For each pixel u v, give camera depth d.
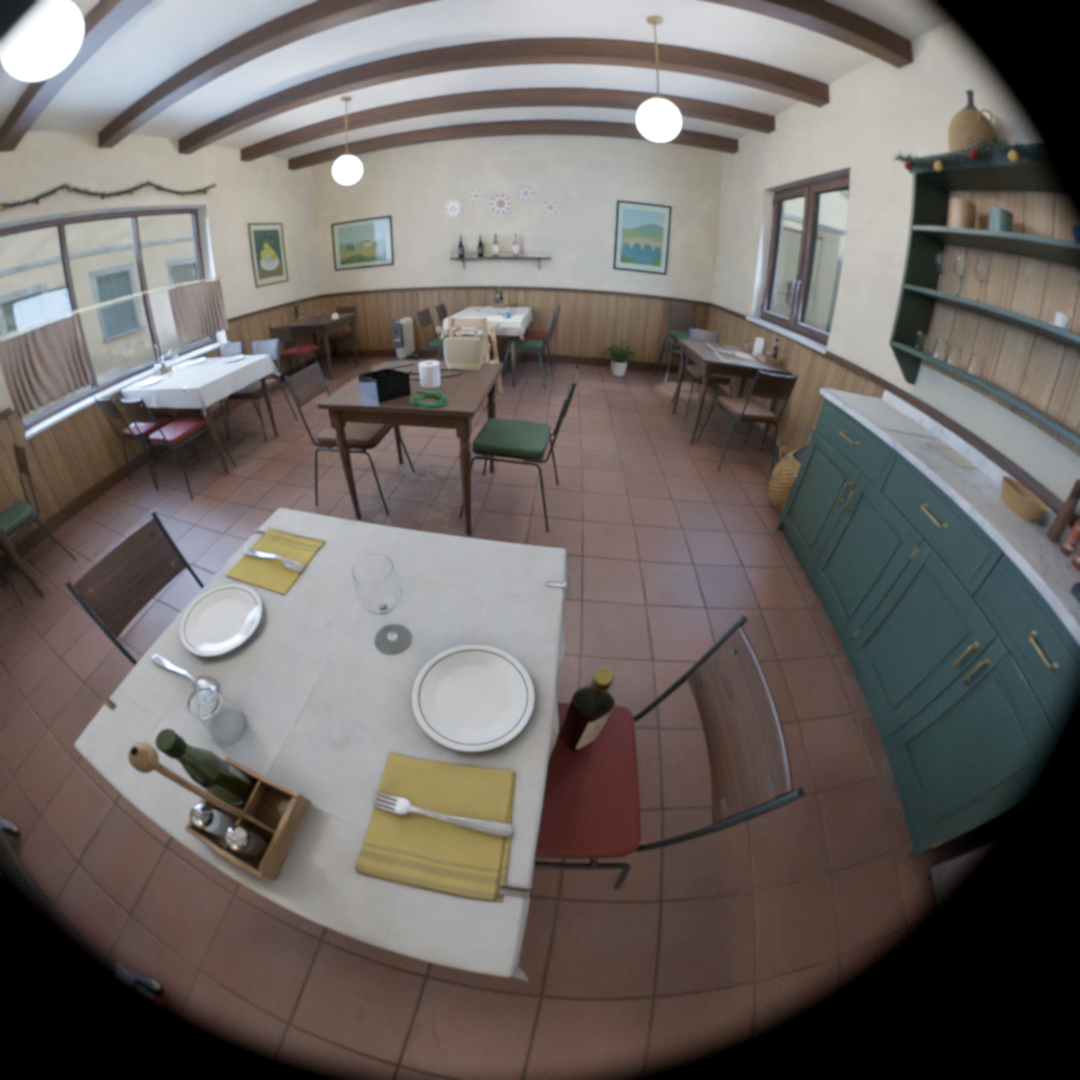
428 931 0.246
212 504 2.284
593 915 0.570
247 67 1.539
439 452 2.911
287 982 0.333
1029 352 0.520
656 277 4.329
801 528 1.687
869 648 0.994
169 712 0.462
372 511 2.261
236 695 0.524
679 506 2.246
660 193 3.799
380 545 0.902
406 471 2.670
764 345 2.971
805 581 1.589
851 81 1.058
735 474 2.558
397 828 0.370
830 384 2.009
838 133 1.391
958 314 0.877
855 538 1.234
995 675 0.393
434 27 1.515
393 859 0.330
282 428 3.382
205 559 1.815
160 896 0.430
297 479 2.579
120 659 1.161
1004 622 0.416
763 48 1.205
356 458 2.842
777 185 2.347
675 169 3.601
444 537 0.931
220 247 3.264
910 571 0.872
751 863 0.597
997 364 0.693
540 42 1.662
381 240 4.747
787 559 1.749
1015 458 0.625
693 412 3.620
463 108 2.692
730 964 0.338
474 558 0.866
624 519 2.160
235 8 0.913
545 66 2.060
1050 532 0.399
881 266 1.371
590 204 4.064
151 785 0.339
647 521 2.132
